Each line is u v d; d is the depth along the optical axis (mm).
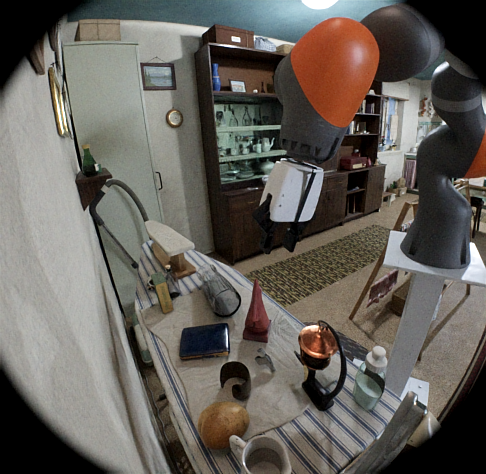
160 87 2143
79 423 192
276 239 2827
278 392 441
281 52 2453
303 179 400
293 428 376
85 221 999
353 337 1600
